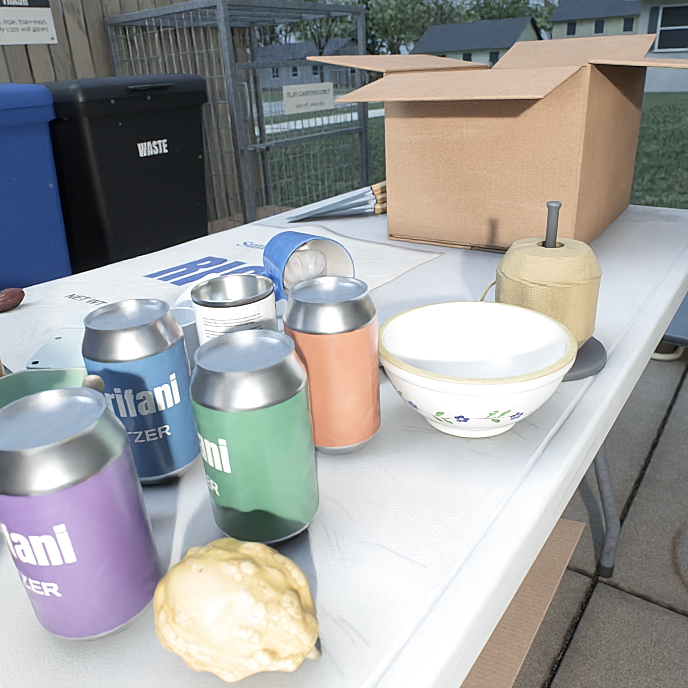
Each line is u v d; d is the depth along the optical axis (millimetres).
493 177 834
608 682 1020
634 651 1072
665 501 1434
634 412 1803
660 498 1445
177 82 2149
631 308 658
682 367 2044
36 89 1766
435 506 380
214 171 3390
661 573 1233
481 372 506
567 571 1256
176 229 2372
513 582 353
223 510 338
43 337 668
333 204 1144
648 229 955
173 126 2217
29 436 261
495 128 806
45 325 700
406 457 429
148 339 369
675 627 1111
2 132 1736
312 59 927
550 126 764
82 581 271
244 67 2380
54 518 254
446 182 877
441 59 1147
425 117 857
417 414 482
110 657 290
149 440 389
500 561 335
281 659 255
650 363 2085
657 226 969
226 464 319
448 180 874
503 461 418
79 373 473
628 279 745
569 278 494
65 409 282
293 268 688
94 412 278
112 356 363
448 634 292
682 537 1322
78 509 258
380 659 282
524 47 1198
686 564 1250
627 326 618
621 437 1689
